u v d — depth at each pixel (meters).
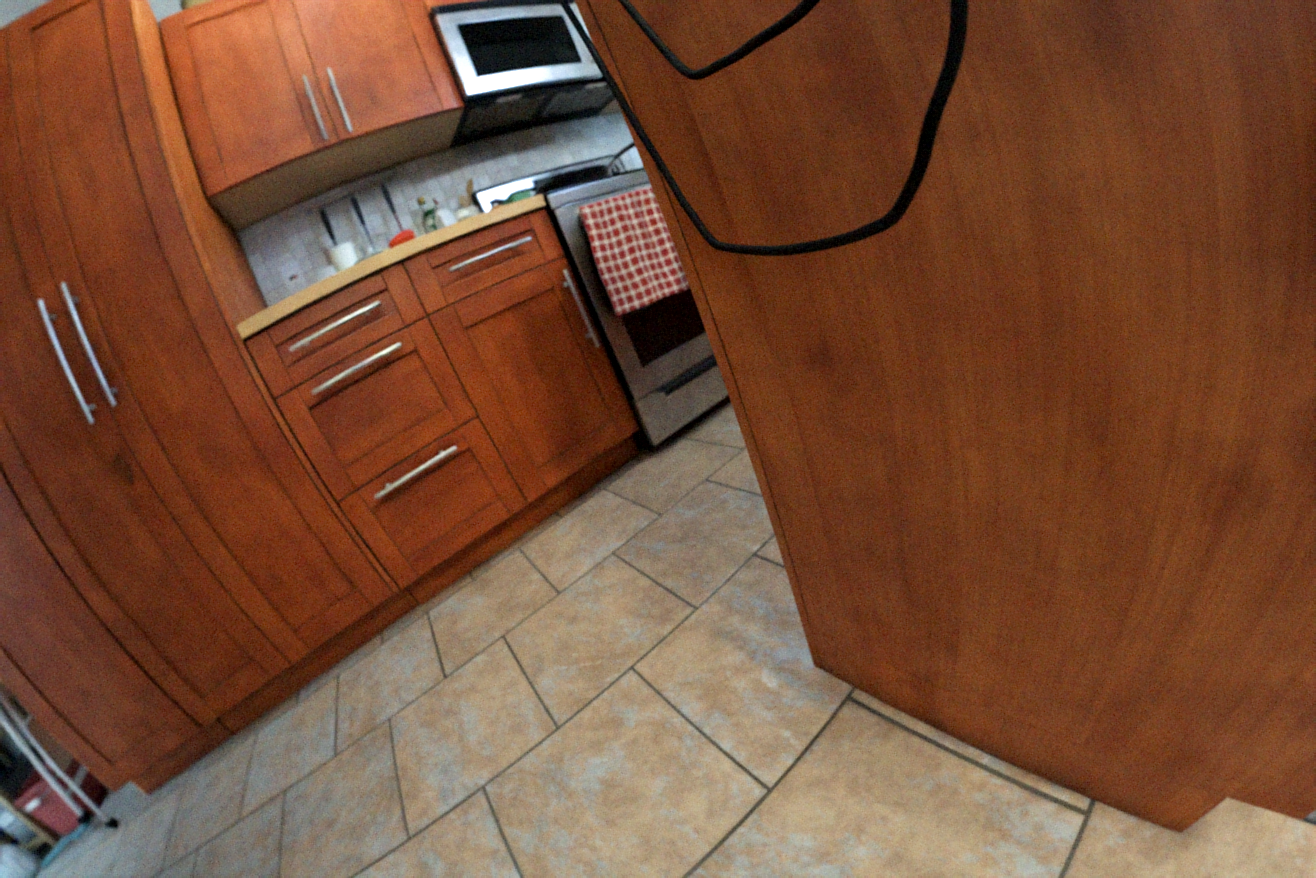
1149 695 0.197
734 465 1.250
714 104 0.259
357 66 0.971
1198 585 0.154
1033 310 0.184
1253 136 0.066
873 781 0.417
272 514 0.855
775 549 0.875
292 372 0.849
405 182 1.411
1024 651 0.286
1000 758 0.364
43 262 0.407
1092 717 0.247
